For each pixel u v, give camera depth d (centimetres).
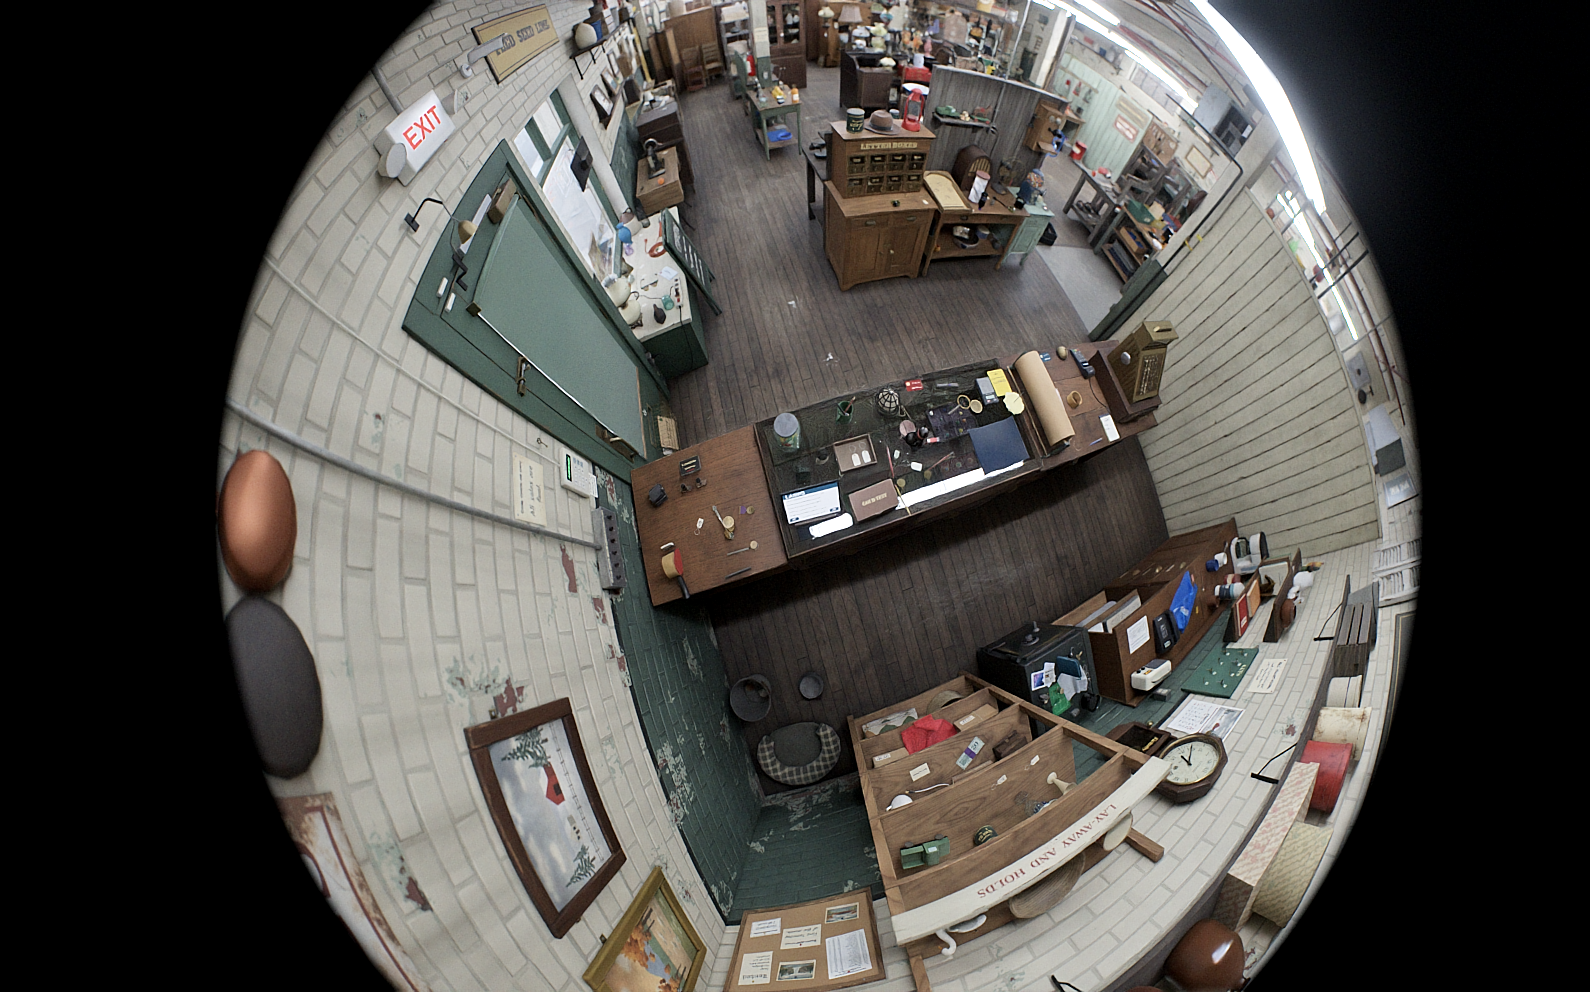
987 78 131.6
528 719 59.5
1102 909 46.2
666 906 71.1
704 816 127.1
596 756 81.4
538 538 87.6
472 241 57.4
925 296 290.6
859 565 245.7
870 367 275.0
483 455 68.2
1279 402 96.0
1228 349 132.5
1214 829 37.9
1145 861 51.0
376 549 30.6
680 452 165.9
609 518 127.9
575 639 93.1
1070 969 33.2
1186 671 124.2
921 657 233.1
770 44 313.5
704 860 108.7
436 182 33.7
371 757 16.4
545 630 80.2
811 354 277.6
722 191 328.0
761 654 234.5
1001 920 62.9
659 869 78.0
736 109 387.1
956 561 245.5
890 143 175.3
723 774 165.9
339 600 19.4
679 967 55.9
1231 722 67.8
